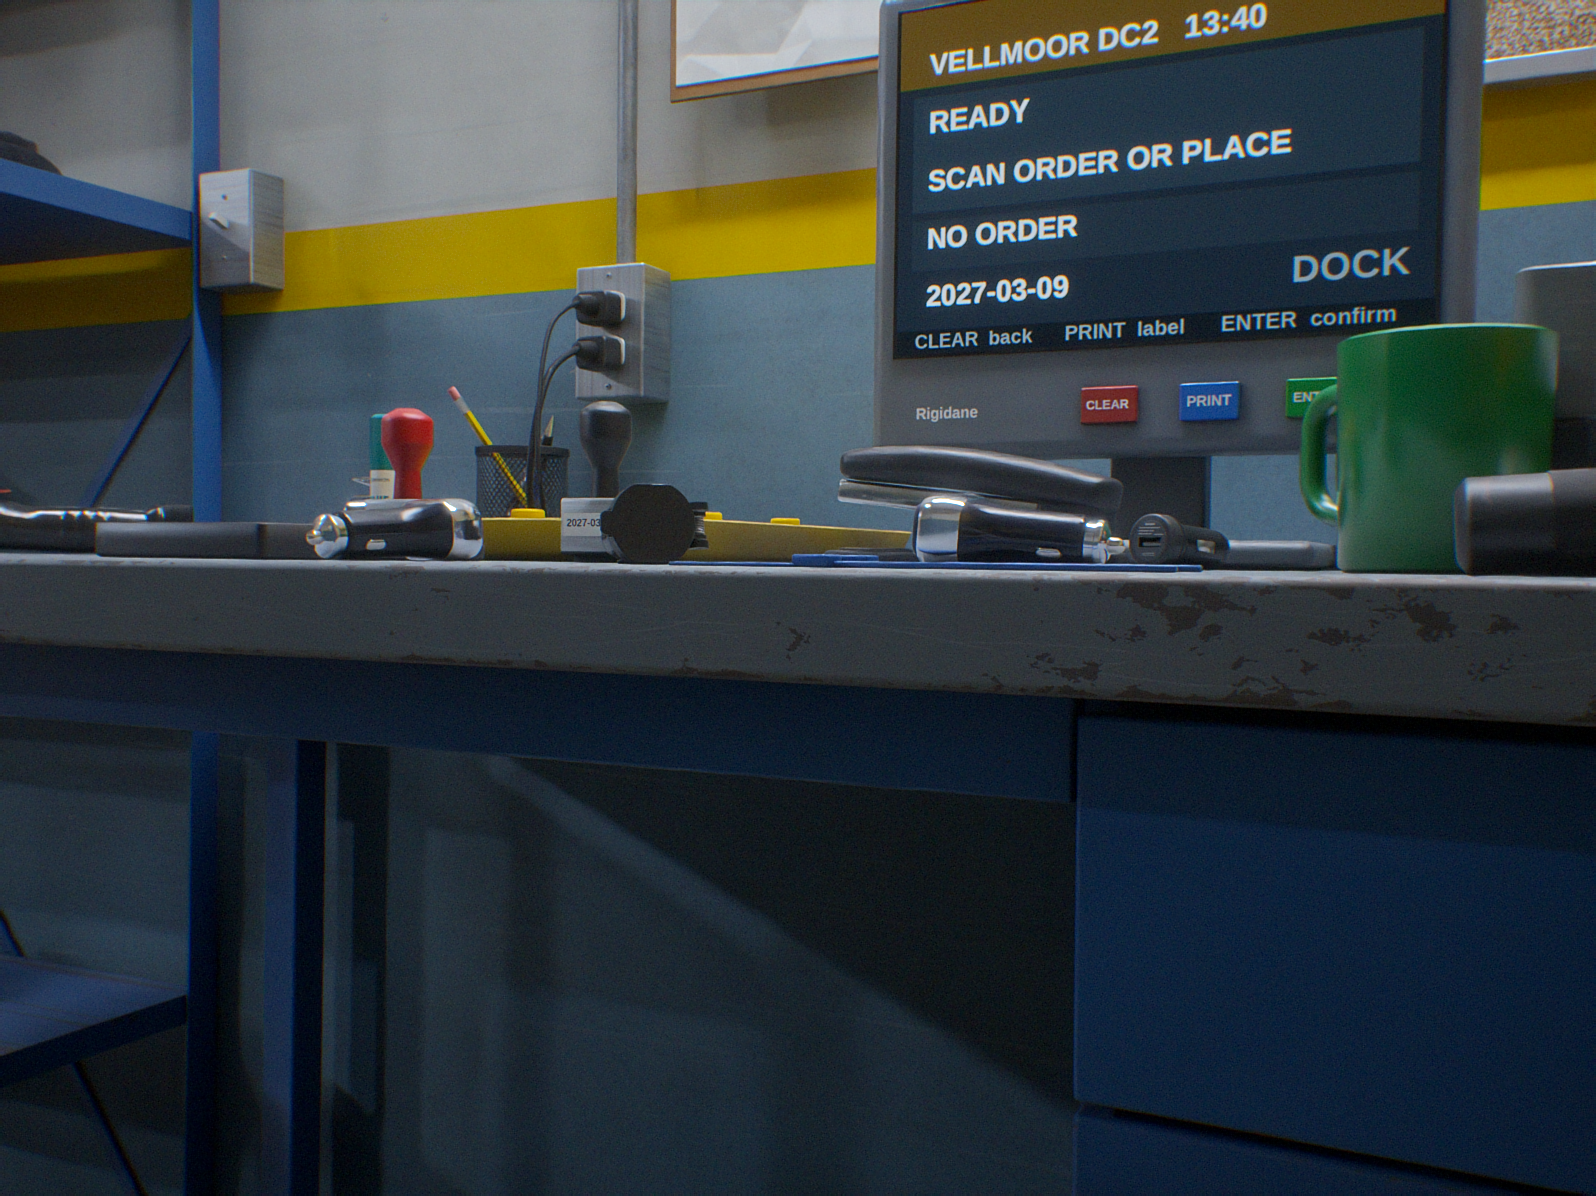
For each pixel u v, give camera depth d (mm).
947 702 510
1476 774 426
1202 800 460
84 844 1638
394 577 554
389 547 620
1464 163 818
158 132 1580
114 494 1615
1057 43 914
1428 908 432
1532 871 420
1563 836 417
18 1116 1686
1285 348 858
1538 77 994
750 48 1231
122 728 1612
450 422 1416
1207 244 876
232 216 1475
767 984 1272
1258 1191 454
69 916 1649
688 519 633
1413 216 827
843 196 1235
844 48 1194
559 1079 1367
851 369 1233
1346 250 842
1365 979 440
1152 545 708
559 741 580
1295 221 854
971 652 455
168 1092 1584
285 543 641
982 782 504
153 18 1581
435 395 1424
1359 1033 441
